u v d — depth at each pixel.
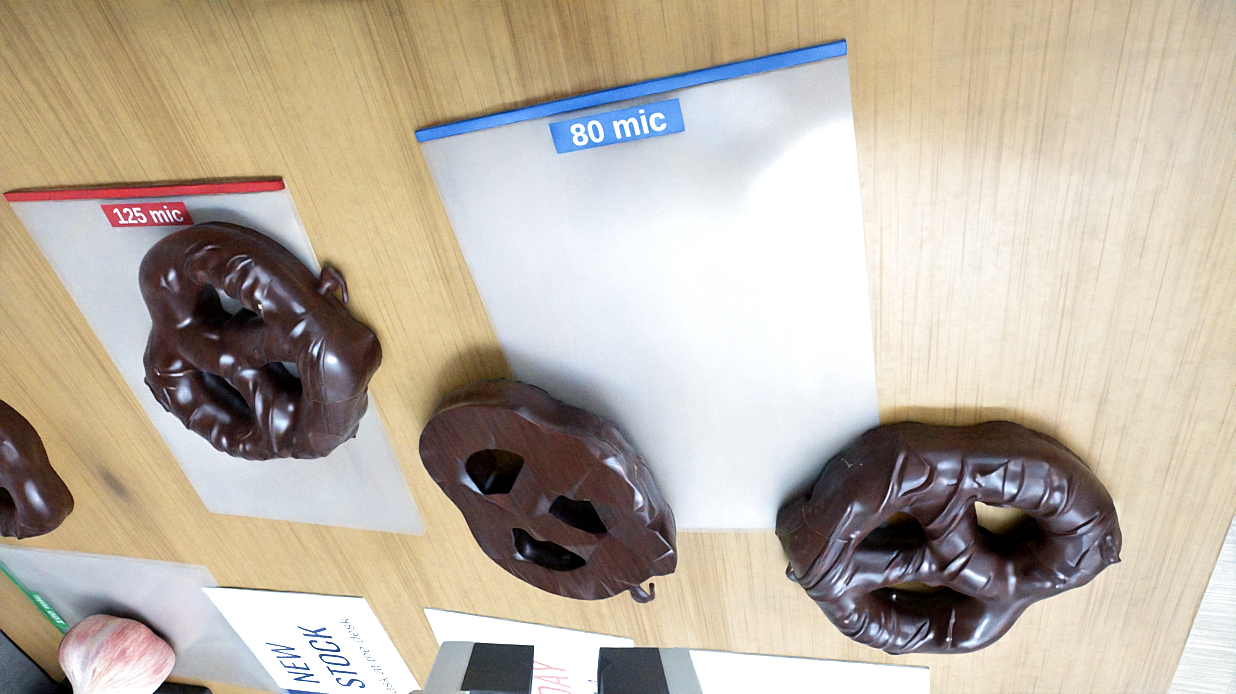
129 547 0.361
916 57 0.151
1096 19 0.140
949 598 0.228
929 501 0.196
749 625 0.275
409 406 0.252
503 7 0.166
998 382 0.190
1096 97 0.148
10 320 0.279
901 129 0.160
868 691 0.278
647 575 0.236
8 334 0.285
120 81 0.204
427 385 0.243
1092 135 0.152
